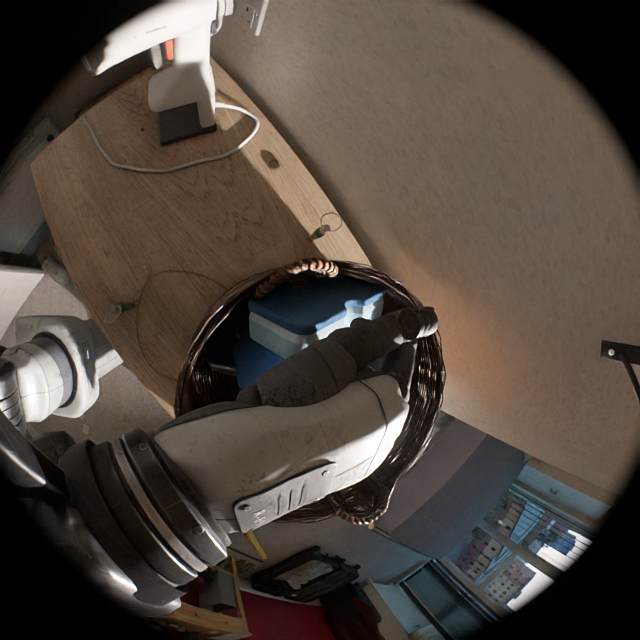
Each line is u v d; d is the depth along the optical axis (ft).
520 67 0.245
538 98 0.277
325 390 0.288
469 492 4.119
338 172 1.213
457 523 4.277
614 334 0.421
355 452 0.282
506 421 1.301
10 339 2.221
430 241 1.039
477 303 1.019
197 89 0.701
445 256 1.020
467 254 0.899
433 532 3.922
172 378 1.143
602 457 0.559
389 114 0.705
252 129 1.142
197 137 1.046
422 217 0.980
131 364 1.059
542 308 0.696
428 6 0.248
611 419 0.492
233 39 0.794
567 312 0.593
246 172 1.169
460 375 1.526
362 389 0.308
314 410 0.270
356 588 5.269
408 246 1.194
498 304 0.903
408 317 0.397
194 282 1.147
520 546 5.183
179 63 0.529
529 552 4.637
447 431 4.607
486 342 1.112
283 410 0.264
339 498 0.946
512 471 4.987
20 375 0.604
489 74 0.330
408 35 0.379
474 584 4.994
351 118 0.852
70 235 0.855
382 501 0.837
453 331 1.317
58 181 0.755
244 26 0.642
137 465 0.166
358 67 0.605
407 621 3.810
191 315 1.156
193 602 2.447
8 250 1.552
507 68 0.276
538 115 0.314
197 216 1.115
